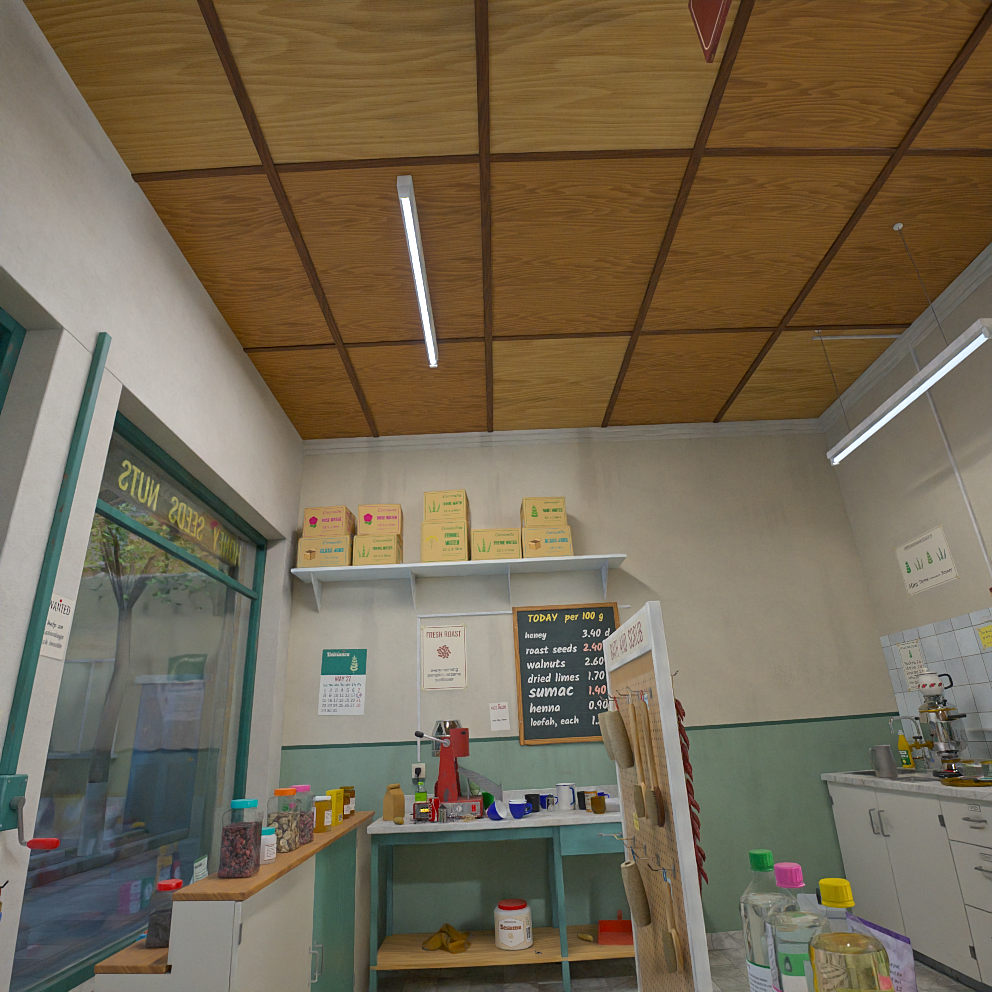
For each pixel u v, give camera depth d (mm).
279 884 1917
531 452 4504
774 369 3894
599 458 4482
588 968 3163
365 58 1970
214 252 2742
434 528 4000
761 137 2308
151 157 2263
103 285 2132
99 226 2113
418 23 1875
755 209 2648
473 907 3403
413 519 4310
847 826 3409
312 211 2557
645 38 1946
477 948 3051
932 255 2944
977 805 2431
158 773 8474
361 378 3780
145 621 9317
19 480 1710
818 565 4158
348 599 4094
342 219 2607
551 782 3655
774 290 3165
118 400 2207
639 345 3589
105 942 3788
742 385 4038
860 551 4161
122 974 1553
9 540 1652
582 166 2412
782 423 4535
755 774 3658
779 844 3508
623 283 3076
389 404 4092
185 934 1592
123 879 5637
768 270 3020
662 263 2931
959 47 1976
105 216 2150
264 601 3890
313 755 3720
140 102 2056
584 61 2012
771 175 2478
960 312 3147
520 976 3105
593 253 2871
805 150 2355
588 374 3860
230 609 3917
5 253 1665
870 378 3918
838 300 3258
